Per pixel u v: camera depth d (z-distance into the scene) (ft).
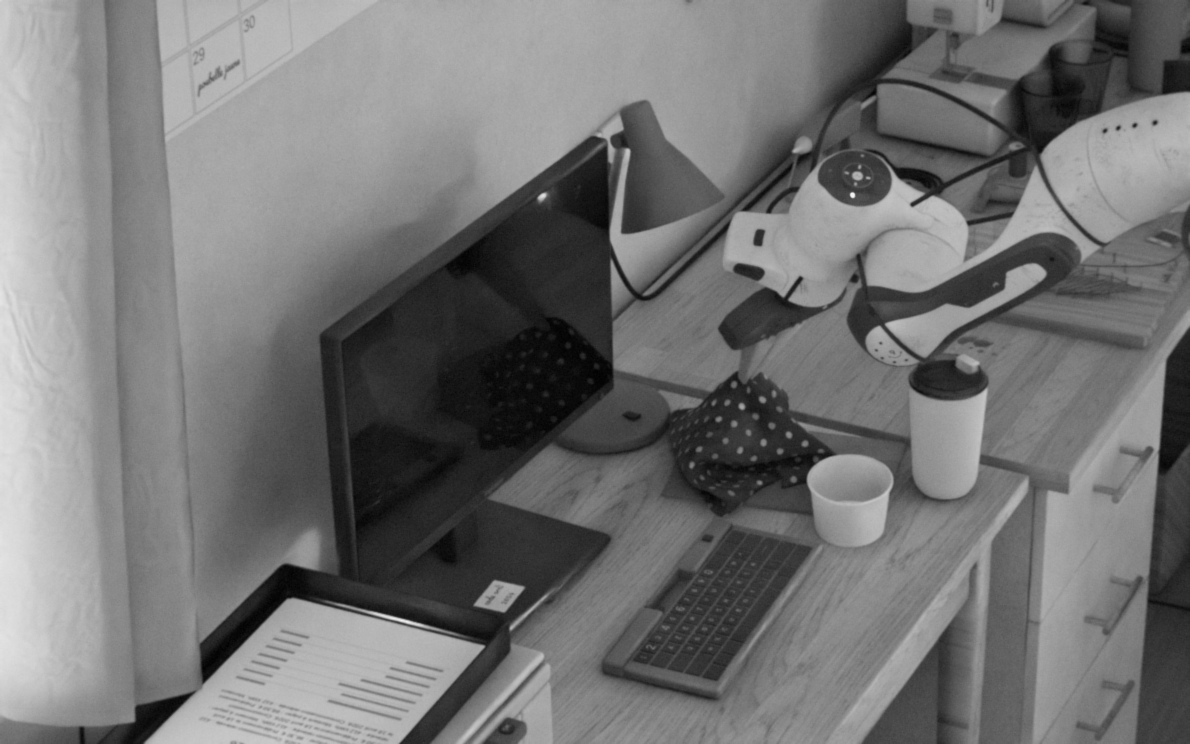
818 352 11.537
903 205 9.558
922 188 9.751
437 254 9.463
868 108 13.526
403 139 10.095
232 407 9.470
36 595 7.639
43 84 6.970
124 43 7.060
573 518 10.526
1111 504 11.674
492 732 8.688
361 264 10.017
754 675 9.659
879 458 10.801
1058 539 11.084
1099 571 11.724
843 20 13.465
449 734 8.577
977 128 12.948
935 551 10.276
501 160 10.767
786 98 13.051
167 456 7.597
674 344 11.623
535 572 10.143
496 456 10.025
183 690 7.927
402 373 9.370
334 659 8.877
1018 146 12.802
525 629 9.925
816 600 10.031
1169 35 13.466
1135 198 9.005
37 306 7.239
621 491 10.677
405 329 9.324
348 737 8.531
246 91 9.157
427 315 9.421
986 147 12.968
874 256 9.615
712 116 12.373
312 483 10.028
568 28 11.025
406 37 9.968
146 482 7.611
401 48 9.954
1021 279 9.239
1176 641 14.035
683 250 12.392
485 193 10.710
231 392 9.446
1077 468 10.770
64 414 7.388
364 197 9.942
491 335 9.805
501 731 8.667
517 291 9.889
